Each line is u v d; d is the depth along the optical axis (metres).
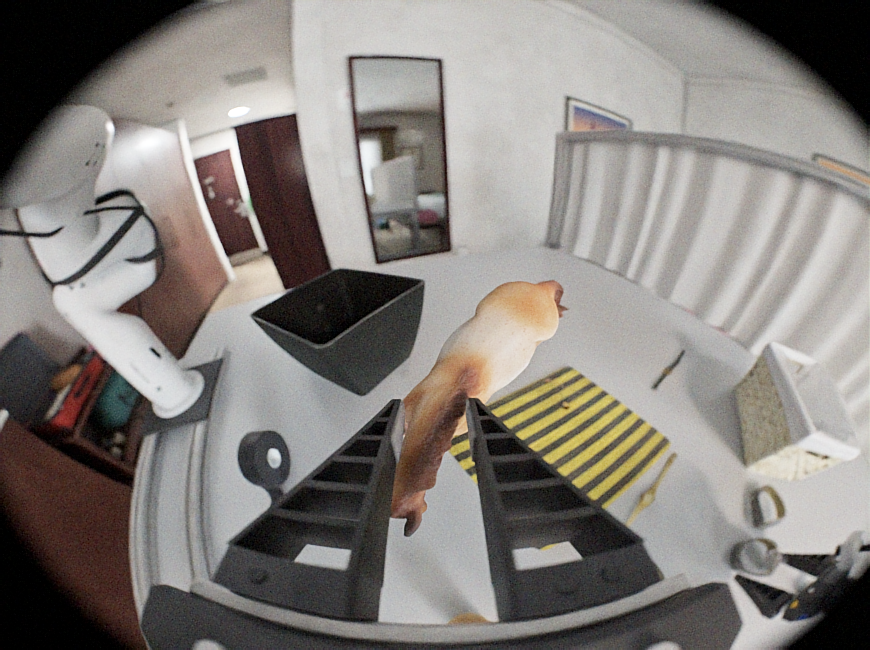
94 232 0.108
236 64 0.588
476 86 0.898
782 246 0.292
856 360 0.179
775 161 0.187
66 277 0.100
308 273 1.447
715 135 1.179
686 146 0.360
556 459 0.303
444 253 1.721
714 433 0.298
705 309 0.546
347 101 0.782
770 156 0.189
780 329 0.362
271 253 1.255
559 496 0.062
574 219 0.854
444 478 0.292
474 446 0.087
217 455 0.295
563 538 0.056
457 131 1.115
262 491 0.261
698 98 0.981
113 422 0.769
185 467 0.243
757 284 0.388
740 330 0.471
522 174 1.467
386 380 0.429
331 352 0.268
